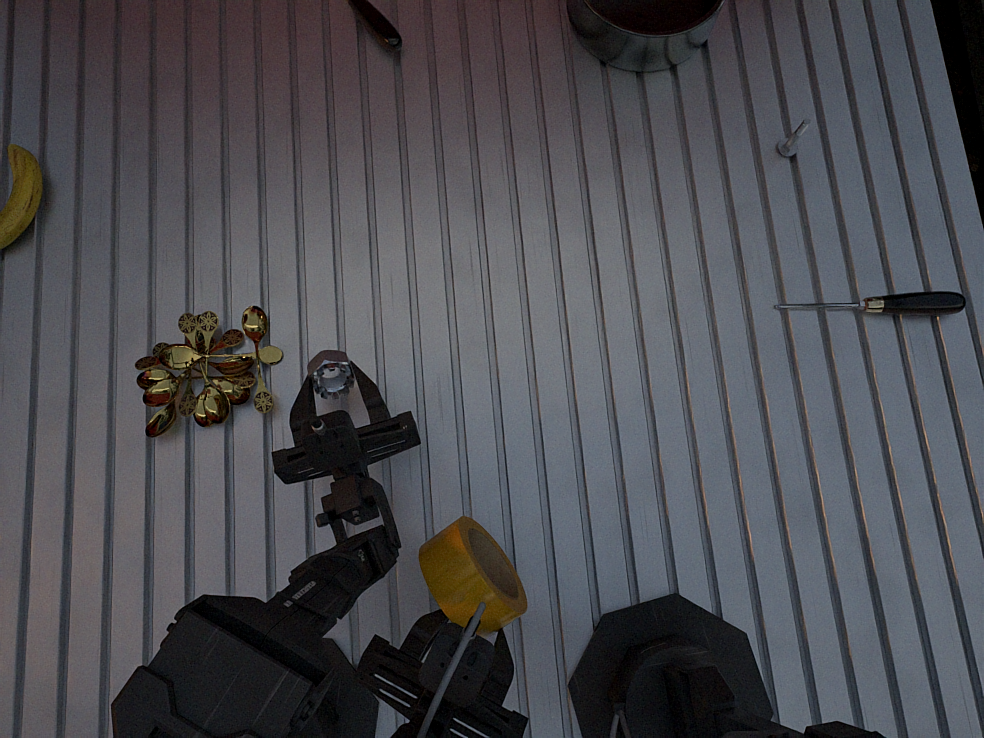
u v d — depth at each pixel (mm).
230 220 993
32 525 906
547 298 976
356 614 901
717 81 1047
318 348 958
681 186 1013
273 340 959
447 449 933
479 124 1028
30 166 976
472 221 998
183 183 1003
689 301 978
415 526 912
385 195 1004
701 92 1043
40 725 860
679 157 1022
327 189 1004
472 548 767
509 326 968
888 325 975
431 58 1062
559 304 988
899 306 958
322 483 922
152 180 1016
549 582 912
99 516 910
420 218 997
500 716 682
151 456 938
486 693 691
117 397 941
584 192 1022
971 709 878
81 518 909
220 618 523
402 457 930
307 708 485
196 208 996
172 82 1034
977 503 932
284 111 1028
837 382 960
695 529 916
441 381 951
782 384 957
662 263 990
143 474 921
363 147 1018
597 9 1041
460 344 962
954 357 967
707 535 923
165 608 888
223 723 465
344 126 1024
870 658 888
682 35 982
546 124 1029
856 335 972
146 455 927
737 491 939
